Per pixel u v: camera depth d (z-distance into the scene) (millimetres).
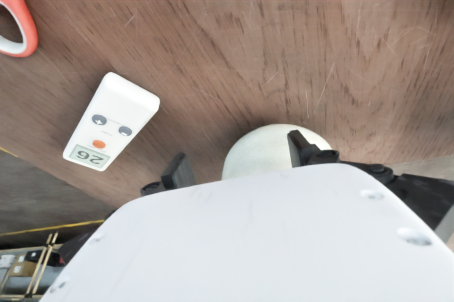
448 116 245
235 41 189
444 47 187
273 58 199
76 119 268
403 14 169
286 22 176
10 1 160
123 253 67
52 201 2372
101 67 212
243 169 213
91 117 237
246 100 237
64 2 170
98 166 309
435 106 235
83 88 232
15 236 3422
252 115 253
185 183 157
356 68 204
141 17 176
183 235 67
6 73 221
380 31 179
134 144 301
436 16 169
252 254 54
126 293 52
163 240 67
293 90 225
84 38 191
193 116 258
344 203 66
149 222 80
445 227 78
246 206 74
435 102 231
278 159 202
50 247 3050
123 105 223
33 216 2734
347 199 68
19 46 190
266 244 56
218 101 239
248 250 55
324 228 58
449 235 82
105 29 185
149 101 224
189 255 58
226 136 283
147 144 300
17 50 190
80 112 259
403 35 181
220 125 268
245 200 78
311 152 128
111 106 224
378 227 56
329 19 173
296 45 190
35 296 2744
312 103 237
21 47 188
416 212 81
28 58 207
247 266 51
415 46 187
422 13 168
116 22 180
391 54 193
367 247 50
